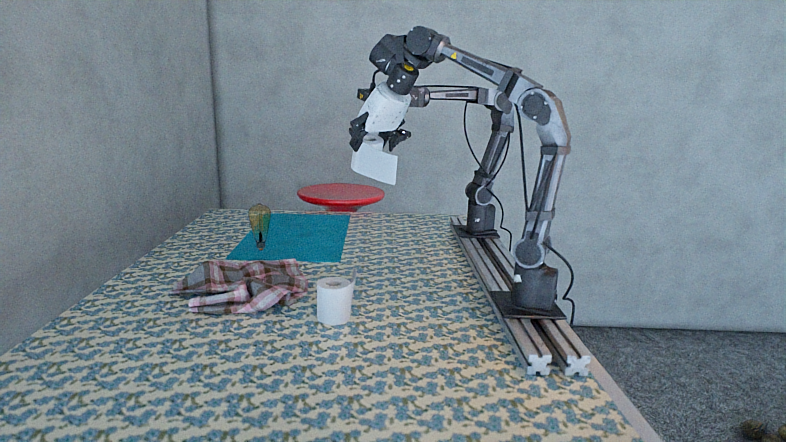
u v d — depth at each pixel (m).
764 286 2.625
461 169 2.470
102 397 0.770
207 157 2.319
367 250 1.500
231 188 2.507
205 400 0.768
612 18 2.274
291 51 2.325
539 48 2.312
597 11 2.267
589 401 0.793
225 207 2.535
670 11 2.265
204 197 2.294
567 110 2.387
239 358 0.888
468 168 2.468
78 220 1.358
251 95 2.382
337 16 2.282
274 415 0.737
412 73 1.037
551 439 0.703
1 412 0.731
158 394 0.780
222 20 2.291
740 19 2.272
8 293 1.115
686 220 2.531
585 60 2.325
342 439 0.691
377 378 0.838
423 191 2.502
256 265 1.248
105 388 0.793
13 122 1.116
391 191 2.504
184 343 0.934
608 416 0.758
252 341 0.948
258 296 1.057
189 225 1.712
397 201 2.518
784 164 2.449
